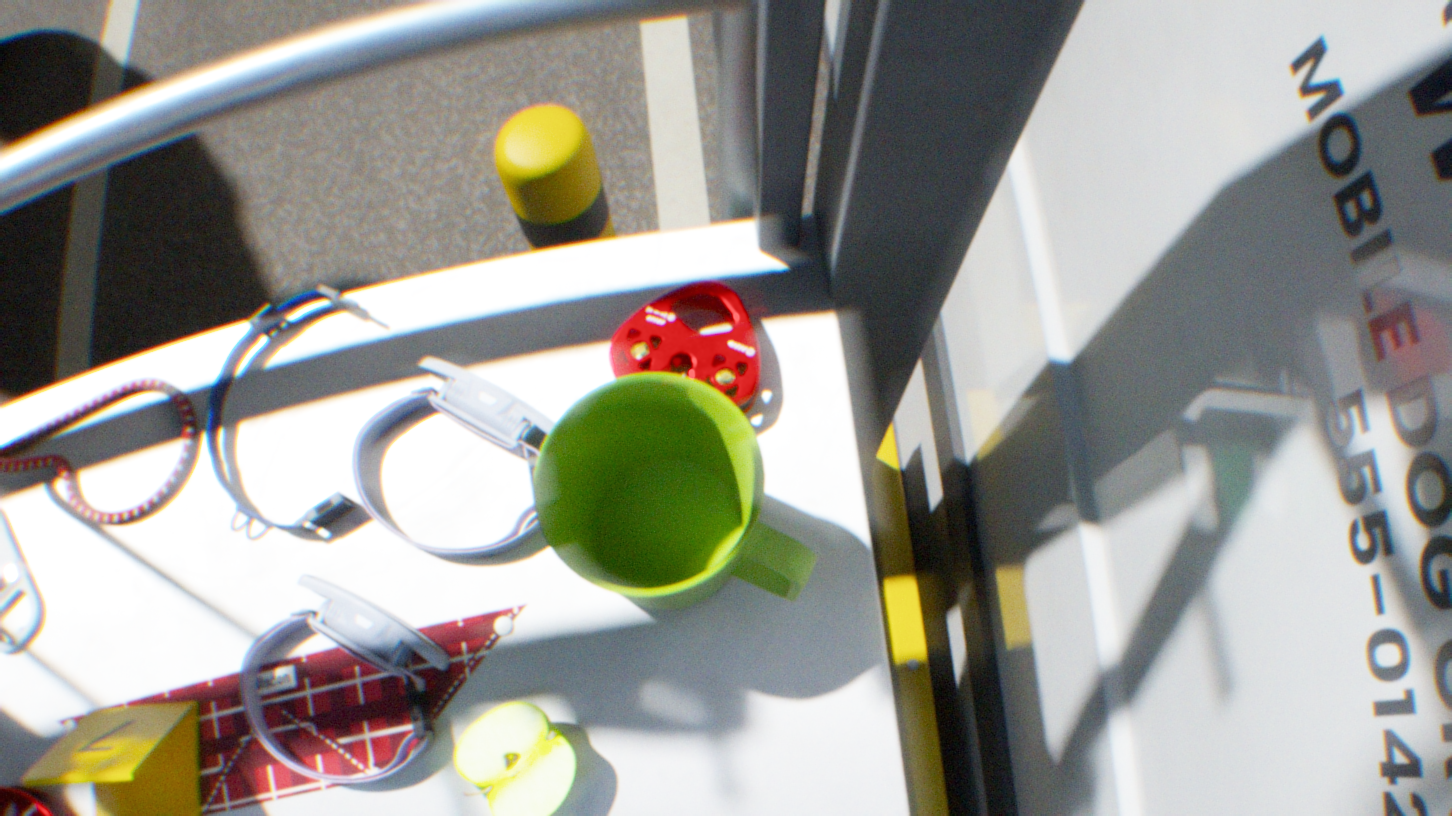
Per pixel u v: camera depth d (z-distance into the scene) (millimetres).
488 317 725
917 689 1506
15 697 705
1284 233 521
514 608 737
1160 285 688
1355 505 523
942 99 475
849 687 759
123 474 705
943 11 395
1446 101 371
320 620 706
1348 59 421
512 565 736
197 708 718
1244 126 523
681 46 2005
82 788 715
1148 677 864
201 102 449
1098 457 888
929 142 521
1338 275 488
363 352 718
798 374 745
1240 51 501
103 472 703
